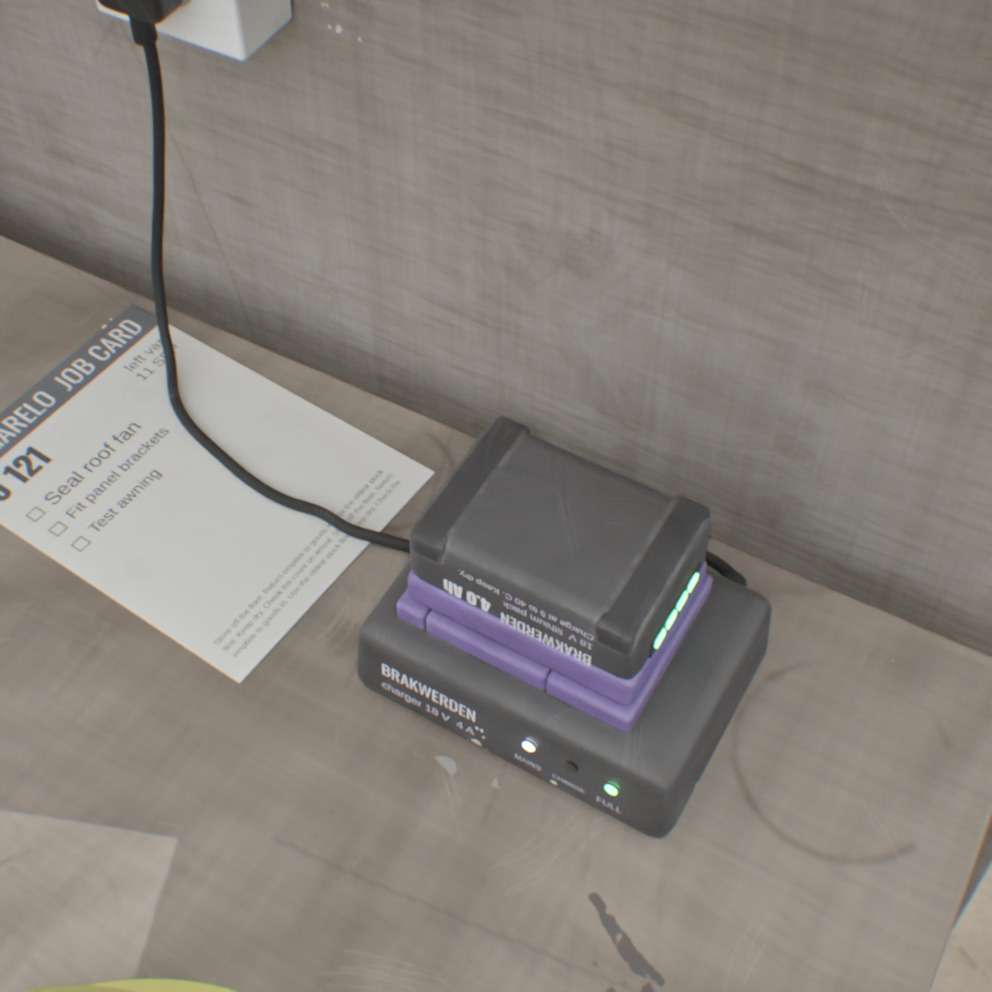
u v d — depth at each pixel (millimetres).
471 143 651
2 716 631
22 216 887
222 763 615
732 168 586
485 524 559
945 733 620
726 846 589
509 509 564
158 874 584
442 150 664
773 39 536
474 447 585
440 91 639
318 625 660
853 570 717
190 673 644
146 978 557
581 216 647
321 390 753
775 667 642
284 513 700
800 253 598
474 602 566
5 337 780
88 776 612
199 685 640
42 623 662
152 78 642
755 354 651
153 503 705
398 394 813
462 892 577
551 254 674
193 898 577
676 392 694
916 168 543
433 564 564
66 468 719
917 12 500
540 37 591
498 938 565
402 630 599
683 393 692
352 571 679
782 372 650
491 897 576
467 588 563
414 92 648
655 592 539
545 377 737
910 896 574
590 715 573
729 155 583
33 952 564
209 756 617
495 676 585
